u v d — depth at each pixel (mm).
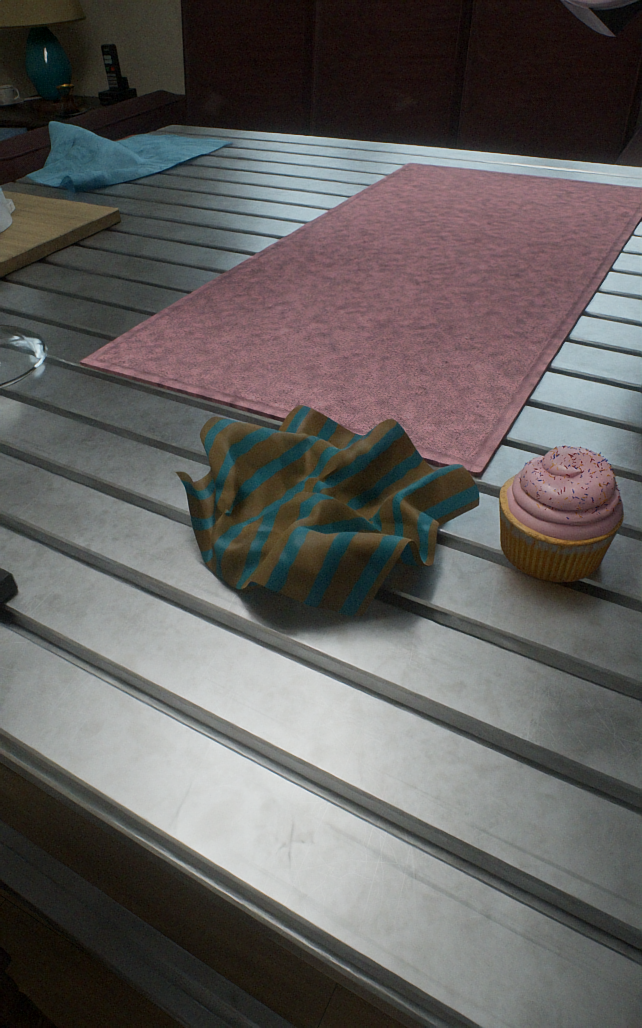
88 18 2373
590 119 1712
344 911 246
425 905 247
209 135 1166
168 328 600
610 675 319
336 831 268
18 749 310
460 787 280
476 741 297
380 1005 242
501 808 272
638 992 223
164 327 602
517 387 502
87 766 294
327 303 624
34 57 2187
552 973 229
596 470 345
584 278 642
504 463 441
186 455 474
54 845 992
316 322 596
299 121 2075
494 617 346
